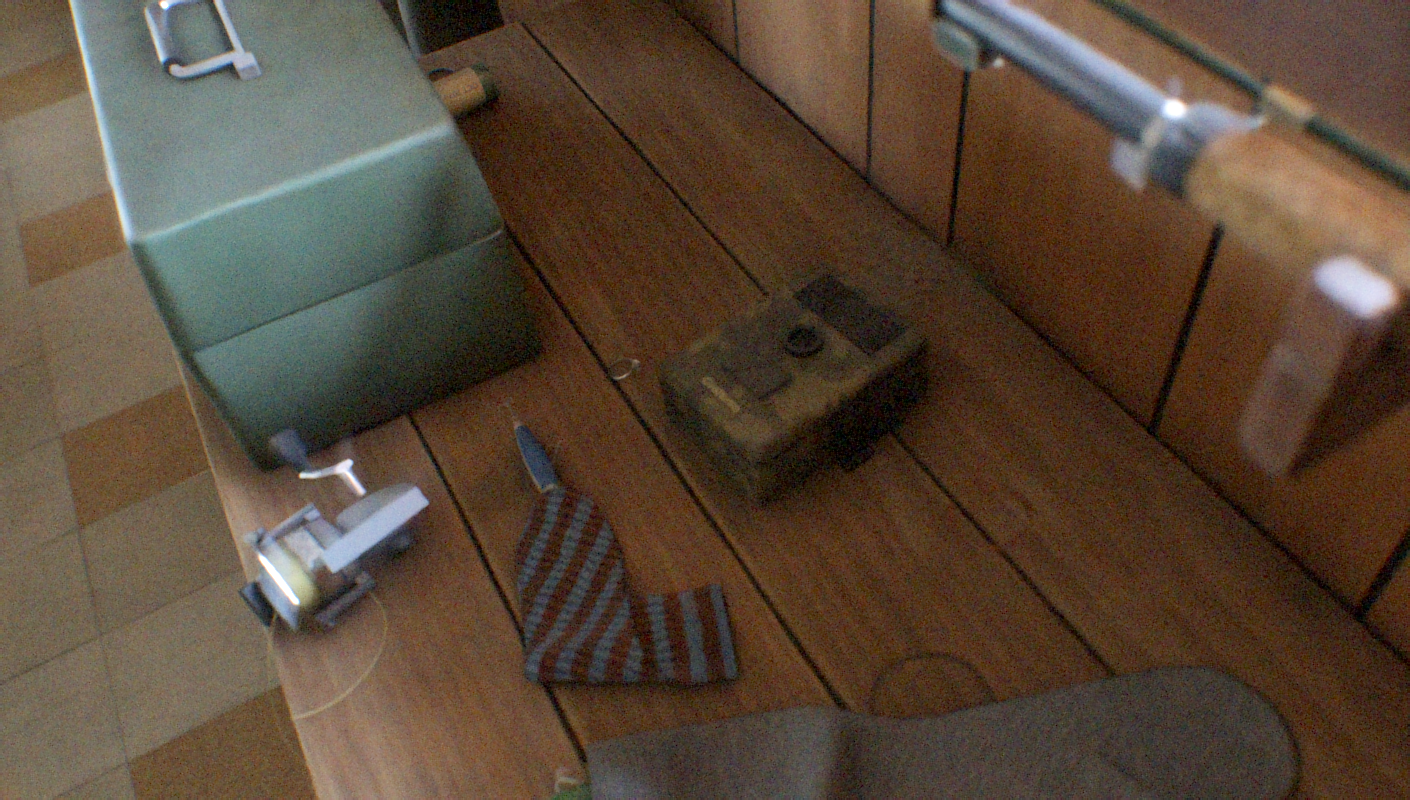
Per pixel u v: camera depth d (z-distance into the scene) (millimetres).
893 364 661
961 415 699
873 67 786
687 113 940
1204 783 532
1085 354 708
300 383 686
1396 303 255
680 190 874
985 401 704
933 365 729
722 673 591
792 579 633
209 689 1566
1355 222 272
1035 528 640
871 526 651
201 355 640
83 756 1517
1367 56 418
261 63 689
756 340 681
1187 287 598
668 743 560
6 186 2429
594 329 782
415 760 585
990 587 617
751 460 633
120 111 670
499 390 753
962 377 719
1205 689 562
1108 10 381
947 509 652
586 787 544
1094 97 331
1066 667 582
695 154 903
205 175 617
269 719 1526
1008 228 724
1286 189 284
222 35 717
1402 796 523
